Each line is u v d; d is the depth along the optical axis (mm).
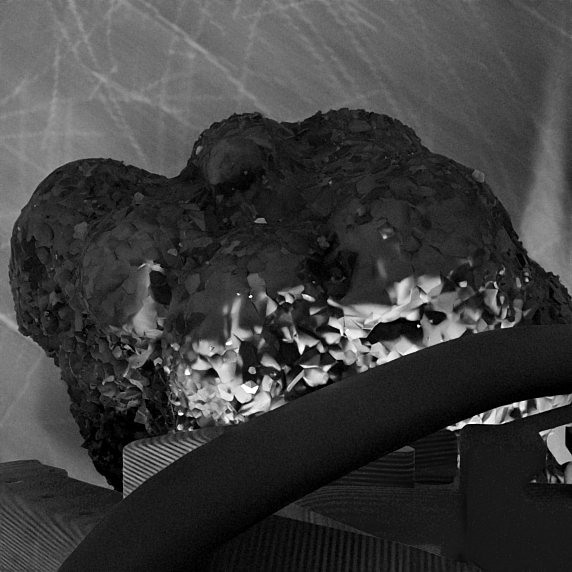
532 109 216
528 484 114
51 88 222
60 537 157
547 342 114
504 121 216
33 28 223
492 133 216
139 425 190
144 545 83
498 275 168
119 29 222
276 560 89
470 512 109
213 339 170
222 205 188
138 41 221
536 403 170
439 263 168
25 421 220
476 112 216
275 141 189
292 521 94
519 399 113
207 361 171
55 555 156
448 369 105
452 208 170
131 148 220
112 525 84
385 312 168
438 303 167
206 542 86
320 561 89
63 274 191
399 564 89
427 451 130
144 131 220
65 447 219
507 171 215
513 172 215
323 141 195
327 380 171
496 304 168
